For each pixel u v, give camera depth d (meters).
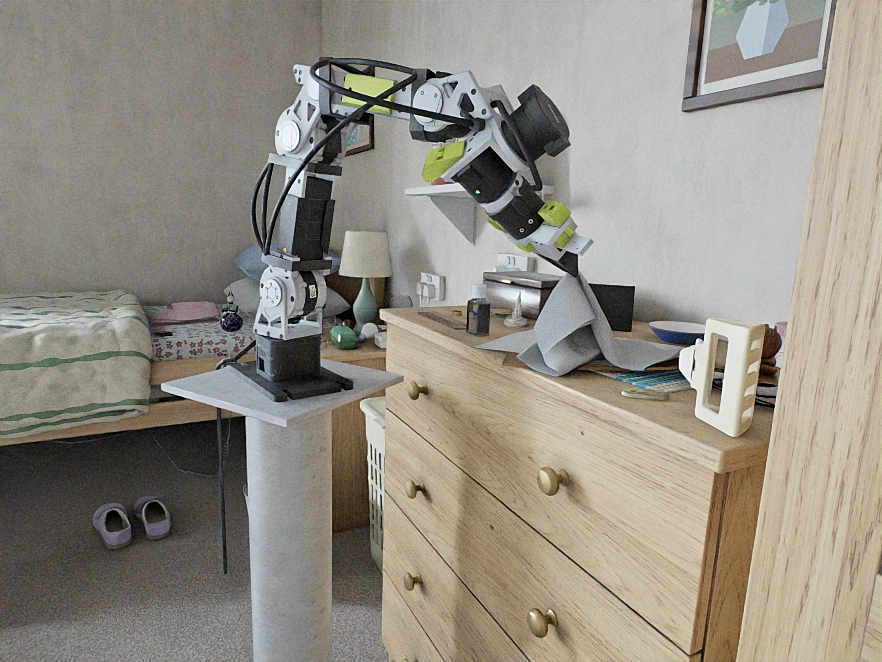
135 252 2.793
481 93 0.599
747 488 0.512
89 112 2.603
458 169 0.624
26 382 1.738
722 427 0.509
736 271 0.947
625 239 1.165
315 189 0.800
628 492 0.579
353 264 1.993
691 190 1.017
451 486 0.937
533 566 0.738
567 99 1.300
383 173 2.336
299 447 0.858
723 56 0.938
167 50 2.701
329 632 0.974
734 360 0.494
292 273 0.808
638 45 1.106
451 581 0.957
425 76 0.633
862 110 0.259
